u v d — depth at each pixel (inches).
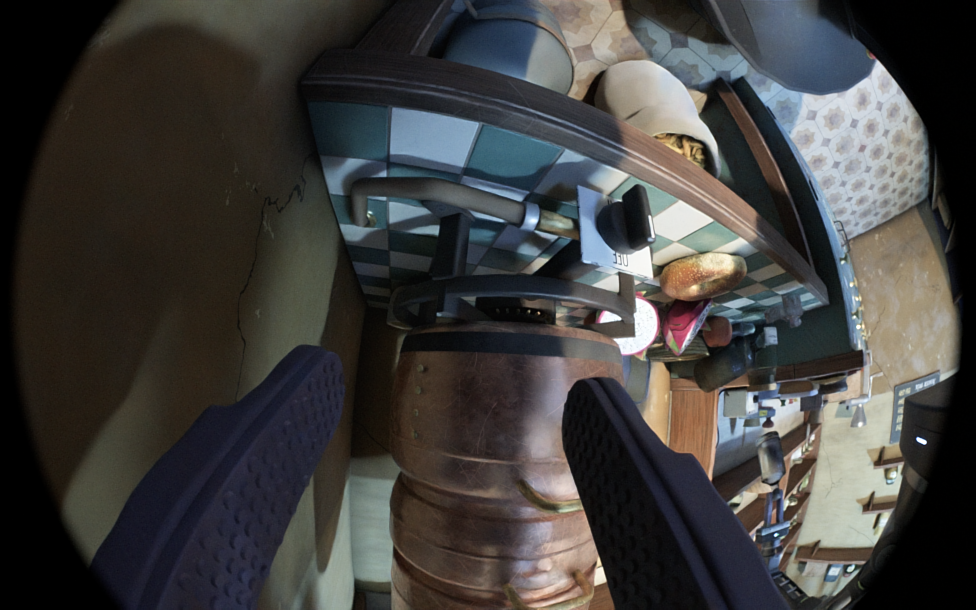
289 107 4.45
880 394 19.90
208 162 2.66
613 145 6.01
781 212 16.13
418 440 8.09
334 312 12.76
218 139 2.69
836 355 11.31
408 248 12.24
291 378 2.11
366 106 5.15
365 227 10.31
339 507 14.67
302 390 2.10
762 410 22.05
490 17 13.37
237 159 3.39
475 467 7.17
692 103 20.18
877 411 19.54
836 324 11.62
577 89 28.35
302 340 8.63
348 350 17.40
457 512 7.37
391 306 16.45
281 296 6.58
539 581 6.19
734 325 19.90
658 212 8.05
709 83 21.55
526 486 6.54
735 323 19.99
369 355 22.43
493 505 7.24
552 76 15.99
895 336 17.58
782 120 20.57
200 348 3.24
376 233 11.03
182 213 2.41
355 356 20.43
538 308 11.43
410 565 7.80
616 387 2.70
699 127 17.24
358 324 20.35
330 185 7.95
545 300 11.75
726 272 9.41
